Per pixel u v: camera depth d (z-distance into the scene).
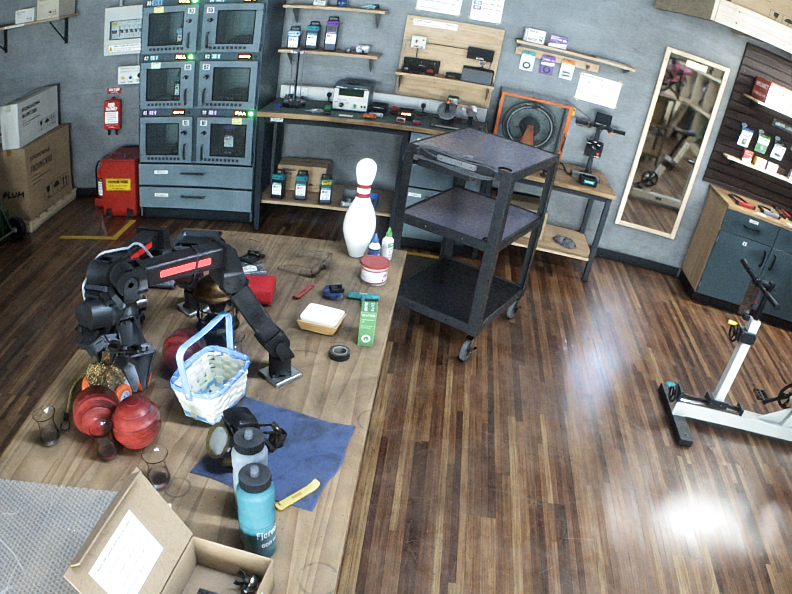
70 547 1.222
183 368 1.382
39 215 3.981
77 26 3.399
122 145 4.199
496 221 2.893
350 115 3.703
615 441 3.189
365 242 2.216
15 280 3.465
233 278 1.364
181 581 1.184
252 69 3.452
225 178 4.025
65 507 1.289
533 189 4.491
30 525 1.236
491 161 2.824
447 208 3.263
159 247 1.497
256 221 4.206
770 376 4.043
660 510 2.896
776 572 2.747
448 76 3.763
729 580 2.665
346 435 1.591
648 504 2.910
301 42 3.697
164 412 1.548
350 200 4.221
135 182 4.057
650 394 3.554
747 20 2.443
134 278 1.198
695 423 3.443
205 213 4.265
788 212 4.280
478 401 3.219
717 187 4.275
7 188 3.707
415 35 3.650
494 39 3.648
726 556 2.764
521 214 3.383
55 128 3.857
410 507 2.655
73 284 3.487
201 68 3.419
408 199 4.069
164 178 3.998
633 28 3.498
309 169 4.206
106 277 1.293
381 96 3.952
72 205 4.347
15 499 1.274
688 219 4.533
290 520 1.380
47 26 3.346
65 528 1.252
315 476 1.479
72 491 1.323
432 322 3.674
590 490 2.906
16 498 1.277
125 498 1.062
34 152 3.637
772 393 3.883
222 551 1.210
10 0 3.097
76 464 1.380
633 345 3.914
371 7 3.414
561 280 4.382
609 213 4.577
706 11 2.521
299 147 4.302
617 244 4.759
